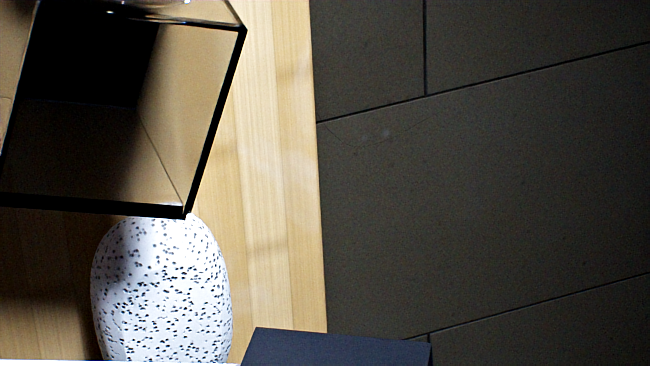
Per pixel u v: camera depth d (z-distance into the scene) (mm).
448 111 1811
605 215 1959
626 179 1940
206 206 761
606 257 1994
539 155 1882
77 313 770
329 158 1795
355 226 1853
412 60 1762
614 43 1833
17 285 751
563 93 1847
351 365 98
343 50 1729
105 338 754
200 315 755
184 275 741
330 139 1782
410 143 1818
